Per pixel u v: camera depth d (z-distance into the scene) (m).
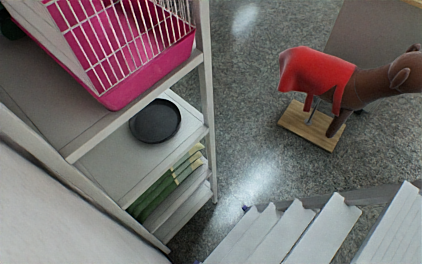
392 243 0.487
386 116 1.928
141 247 0.826
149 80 0.535
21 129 0.385
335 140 1.821
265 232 1.132
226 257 1.086
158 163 0.826
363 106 1.428
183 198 1.135
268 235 0.917
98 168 0.823
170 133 0.866
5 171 0.295
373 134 1.856
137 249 0.711
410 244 0.486
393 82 1.174
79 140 0.502
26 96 0.560
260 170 1.746
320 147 1.812
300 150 1.810
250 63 2.229
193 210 1.398
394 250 0.482
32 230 0.232
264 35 2.398
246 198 1.655
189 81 2.148
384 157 1.766
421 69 1.138
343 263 1.455
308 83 1.490
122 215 0.788
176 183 1.116
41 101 0.552
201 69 0.667
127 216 0.817
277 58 2.250
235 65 2.222
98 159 0.838
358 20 1.494
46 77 0.586
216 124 1.935
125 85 0.486
